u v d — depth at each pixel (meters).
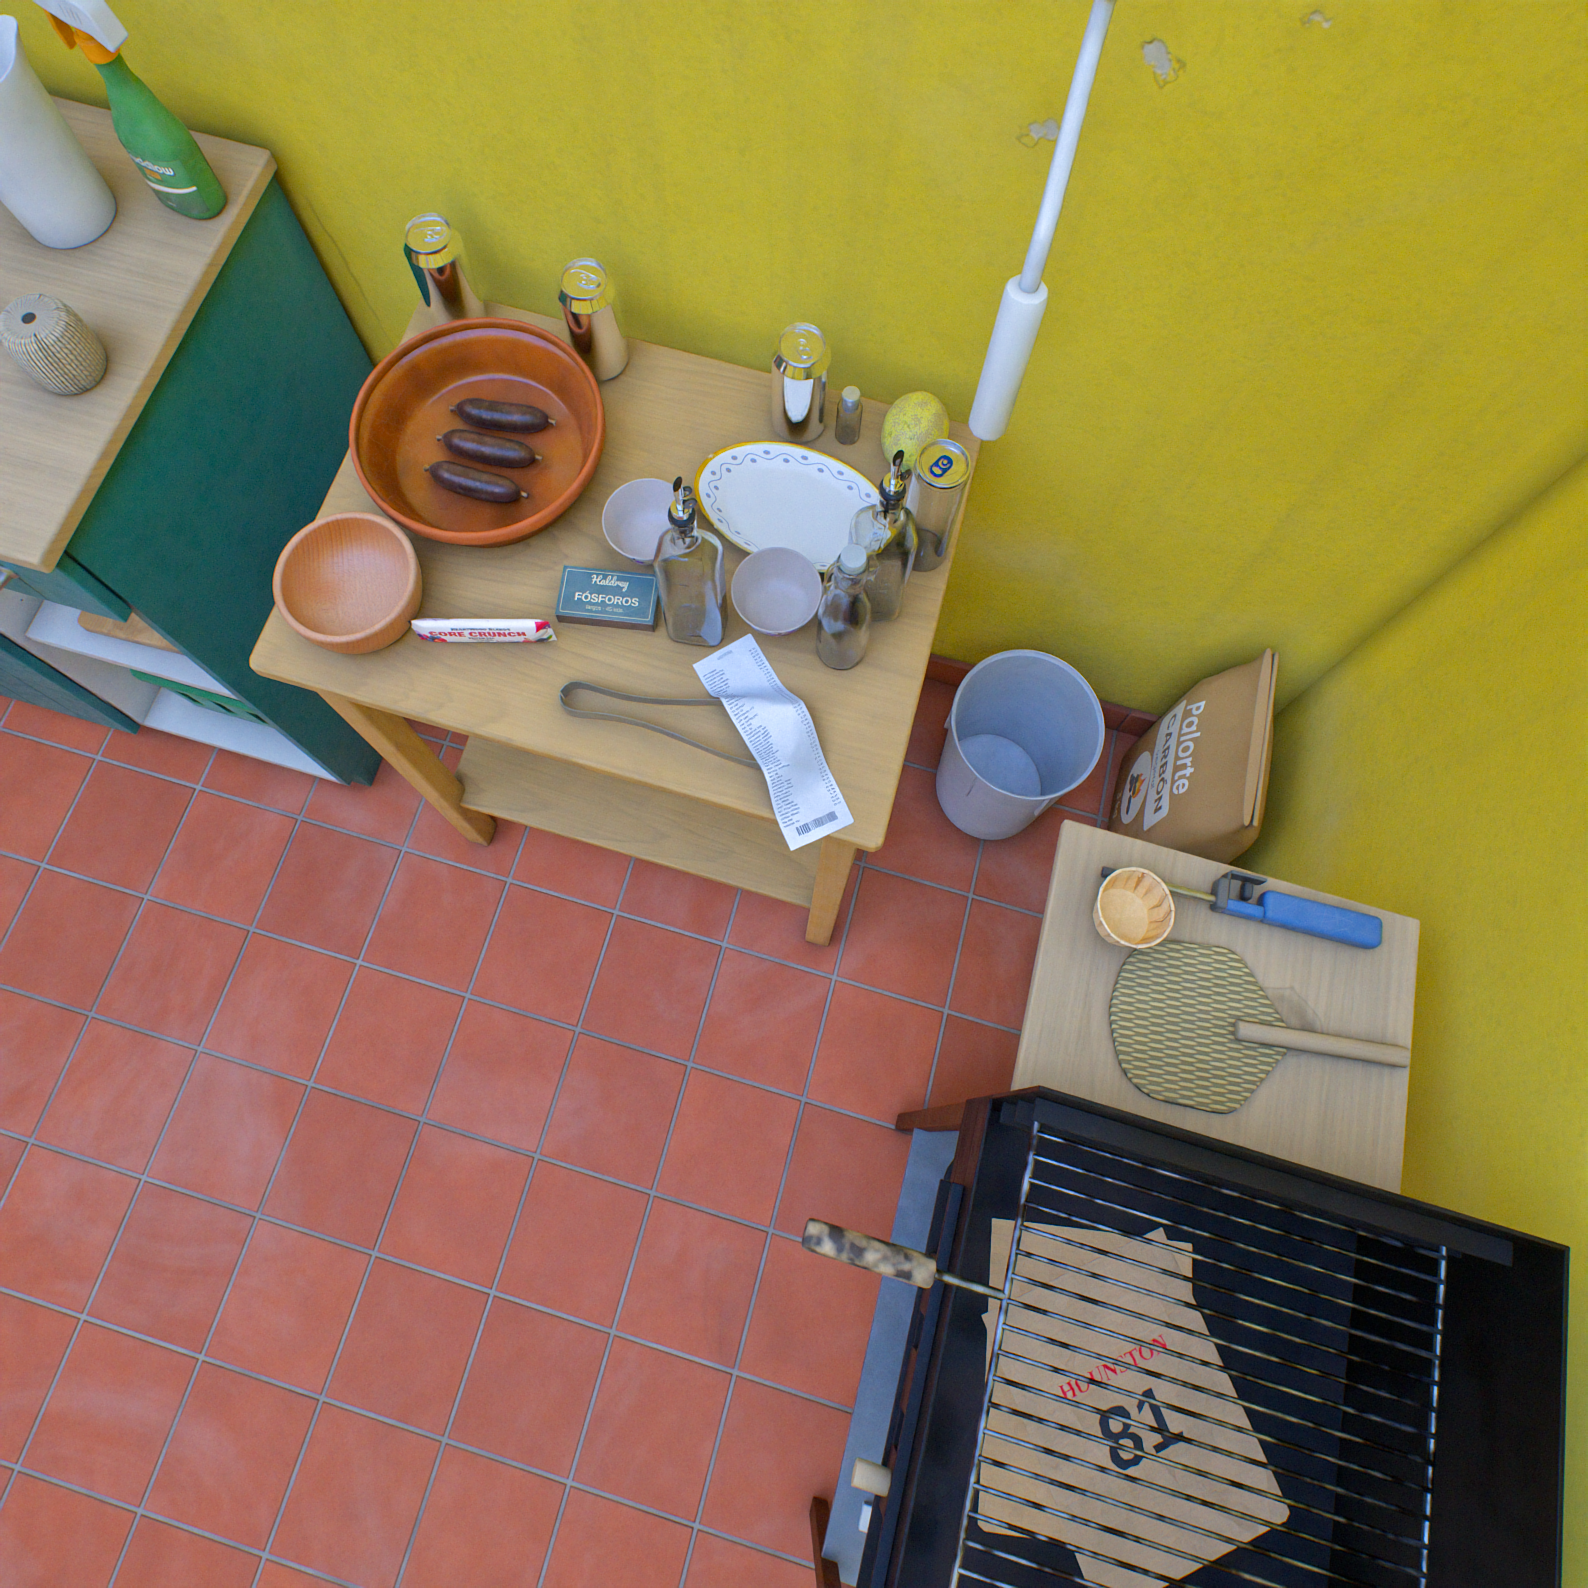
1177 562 1.400
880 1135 1.662
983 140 0.924
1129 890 0.988
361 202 1.219
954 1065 1.698
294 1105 1.662
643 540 1.140
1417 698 1.255
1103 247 0.988
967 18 0.832
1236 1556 0.898
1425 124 0.805
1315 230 0.911
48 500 1.016
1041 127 0.897
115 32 0.949
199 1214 1.610
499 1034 1.702
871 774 1.069
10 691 1.725
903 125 0.933
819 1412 1.539
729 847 1.600
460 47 0.990
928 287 1.093
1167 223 0.946
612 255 1.182
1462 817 1.099
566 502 1.092
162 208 1.132
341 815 1.813
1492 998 0.977
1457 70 0.765
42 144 1.018
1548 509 1.086
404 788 1.830
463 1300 1.578
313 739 1.594
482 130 1.073
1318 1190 0.785
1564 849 0.930
